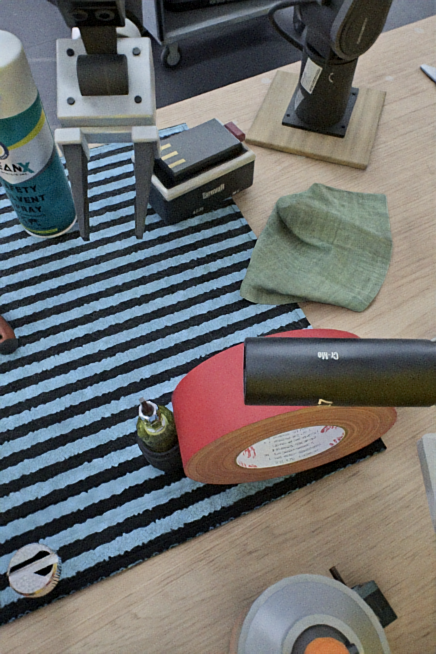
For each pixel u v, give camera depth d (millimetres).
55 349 467
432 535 389
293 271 512
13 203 500
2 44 395
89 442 422
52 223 519
